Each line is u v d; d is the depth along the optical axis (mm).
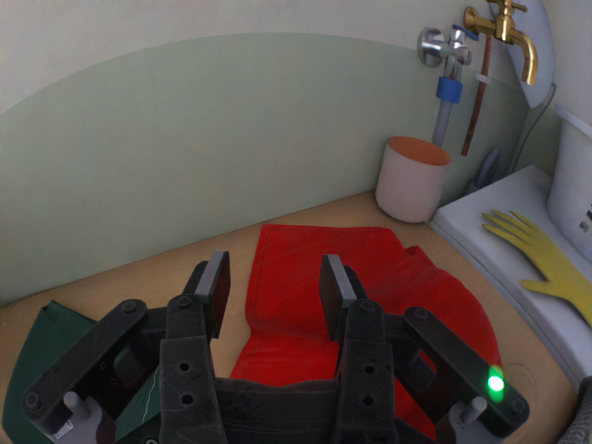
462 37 184
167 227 236
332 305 97
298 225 276
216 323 90
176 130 185
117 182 184
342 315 87
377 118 271
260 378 154
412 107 283
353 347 59
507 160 573
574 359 120
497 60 296
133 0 102
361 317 77
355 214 294
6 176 113
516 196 351
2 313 145
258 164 242
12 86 80
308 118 235
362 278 220
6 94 79
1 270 143
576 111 313
